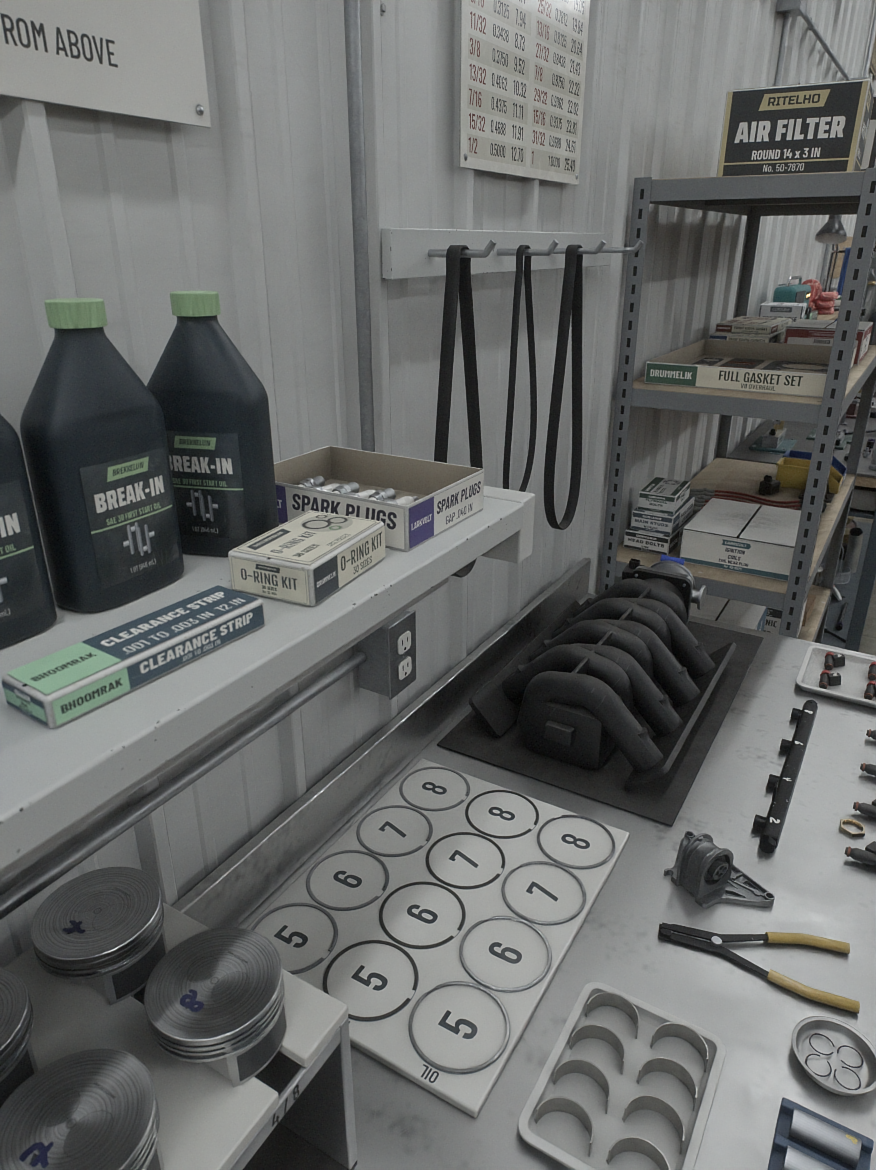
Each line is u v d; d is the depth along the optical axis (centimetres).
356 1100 79.3
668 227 202.8
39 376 56.9
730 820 117.6
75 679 47.6
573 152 141.7
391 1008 87.3
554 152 135.3
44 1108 52.6
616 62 154.7
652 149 182.1
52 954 63.7
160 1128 56.7
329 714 114.7
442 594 137.3
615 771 127.8
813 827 116.3
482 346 131.4
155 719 47.8
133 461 60.6
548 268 138.7
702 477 273.8
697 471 287.8
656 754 121.7
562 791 123.7
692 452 270.0
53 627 59.2
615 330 179.7
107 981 64.8
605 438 188.8
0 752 44.7
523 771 127.7
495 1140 75.8
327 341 97.9
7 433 53.2
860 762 130.8
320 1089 70.5
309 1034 63.4
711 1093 78.6
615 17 150.8
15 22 57.8
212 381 66.1
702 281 242.2
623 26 154.7
